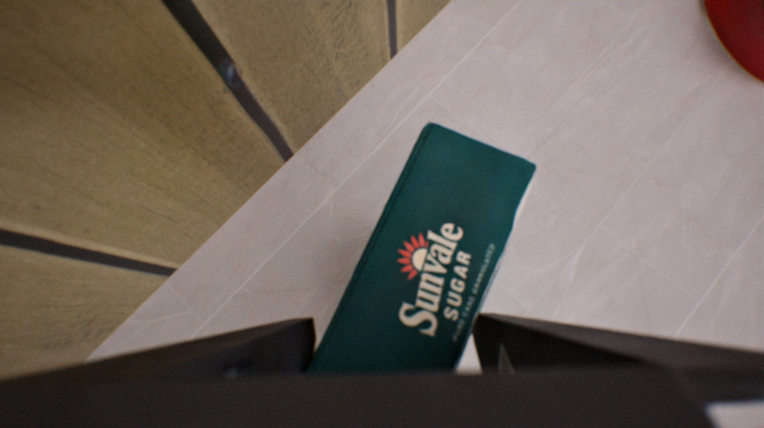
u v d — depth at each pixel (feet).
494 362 0.354
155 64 0.569
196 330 0.951
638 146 1.012
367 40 0.952
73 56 0.479
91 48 0.488
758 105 1.024
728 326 0.894
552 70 1.079
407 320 0.375
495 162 0.410
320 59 0.860
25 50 0.437
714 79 1.048
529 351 0.263
